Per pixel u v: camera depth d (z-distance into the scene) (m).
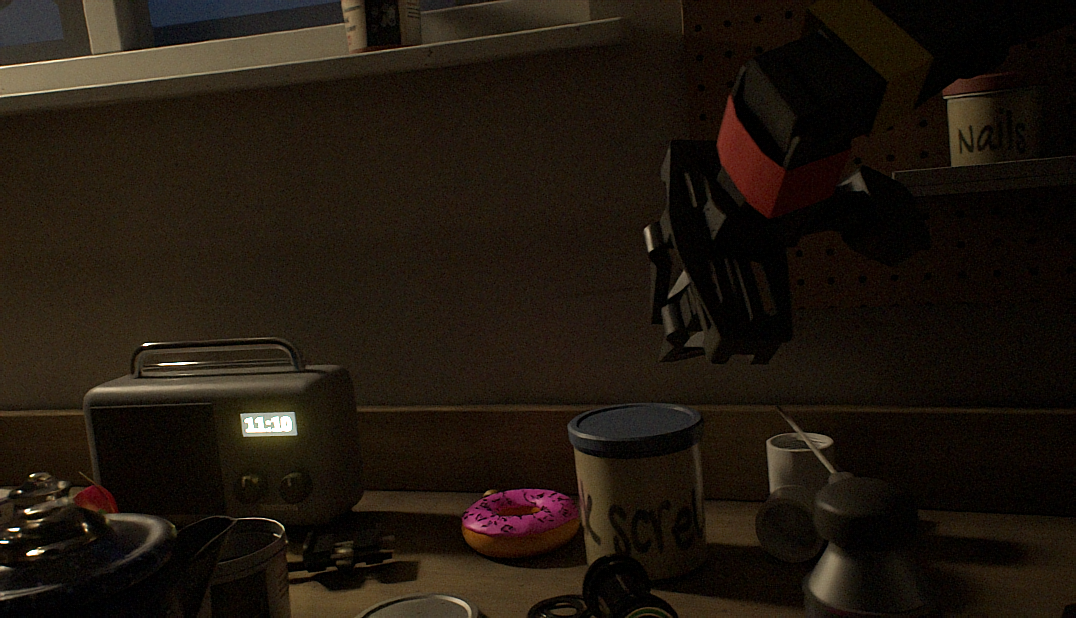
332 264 1.121
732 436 0.980
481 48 0.985
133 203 1.193
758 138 0.561
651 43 0.966
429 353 1.100
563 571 0.865
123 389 1.027
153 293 1.206
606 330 1.029
